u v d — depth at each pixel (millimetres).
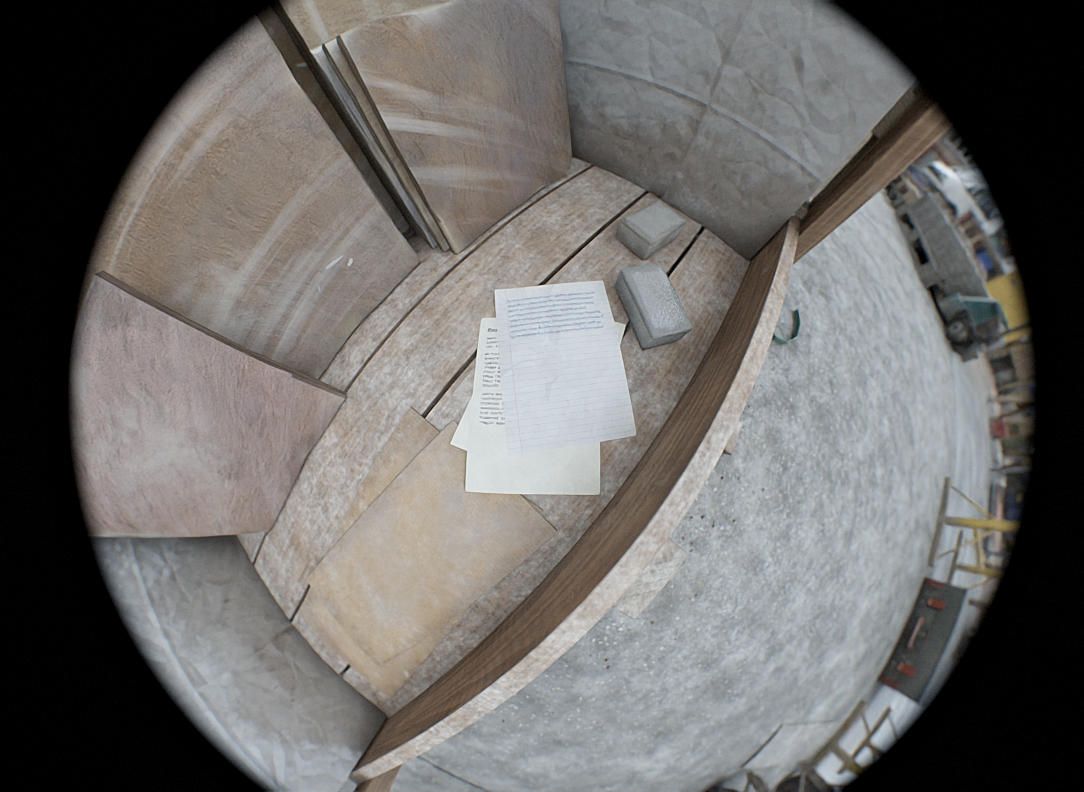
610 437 272
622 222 293
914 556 307
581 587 164
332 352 275
